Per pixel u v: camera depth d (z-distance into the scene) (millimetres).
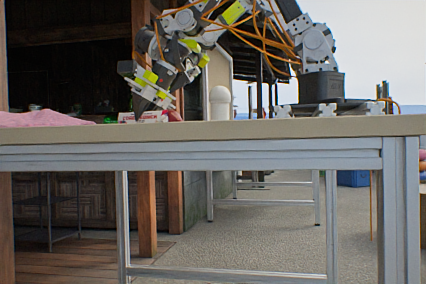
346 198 4839
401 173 495
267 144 522
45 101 7687
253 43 5722
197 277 1784
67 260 2679
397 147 495
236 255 2691
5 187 1370
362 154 505
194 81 4040
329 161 505
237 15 1153
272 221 3691
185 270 1797
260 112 5927
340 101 756
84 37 3435
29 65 7745
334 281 1647
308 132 500
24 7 3647
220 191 4847
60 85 11542
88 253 2830
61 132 581
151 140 550
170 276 1814
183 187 3376
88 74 6314
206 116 3682
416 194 483
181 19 920
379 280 524
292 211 4132
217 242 3025
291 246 2869
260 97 5919
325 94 824
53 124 813
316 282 1673
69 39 3489
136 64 976
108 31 3379
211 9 898
